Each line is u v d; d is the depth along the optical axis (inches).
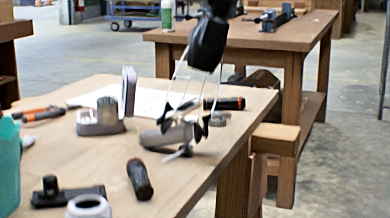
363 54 224.10
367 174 97.74
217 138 39.79
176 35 80.72
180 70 190.76
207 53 34.39
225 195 44.47
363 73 185.95
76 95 52.60
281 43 74.70
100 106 39.16
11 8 116.61
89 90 54.58
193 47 34.49
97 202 24.55
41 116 43.00
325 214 82.49
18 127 28.86
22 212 28.04
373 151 109.57
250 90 54.25
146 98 50.63
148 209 28.50
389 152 108.86
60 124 43.31
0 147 25.81
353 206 84.98
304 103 113.90
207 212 83.74
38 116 42.75
